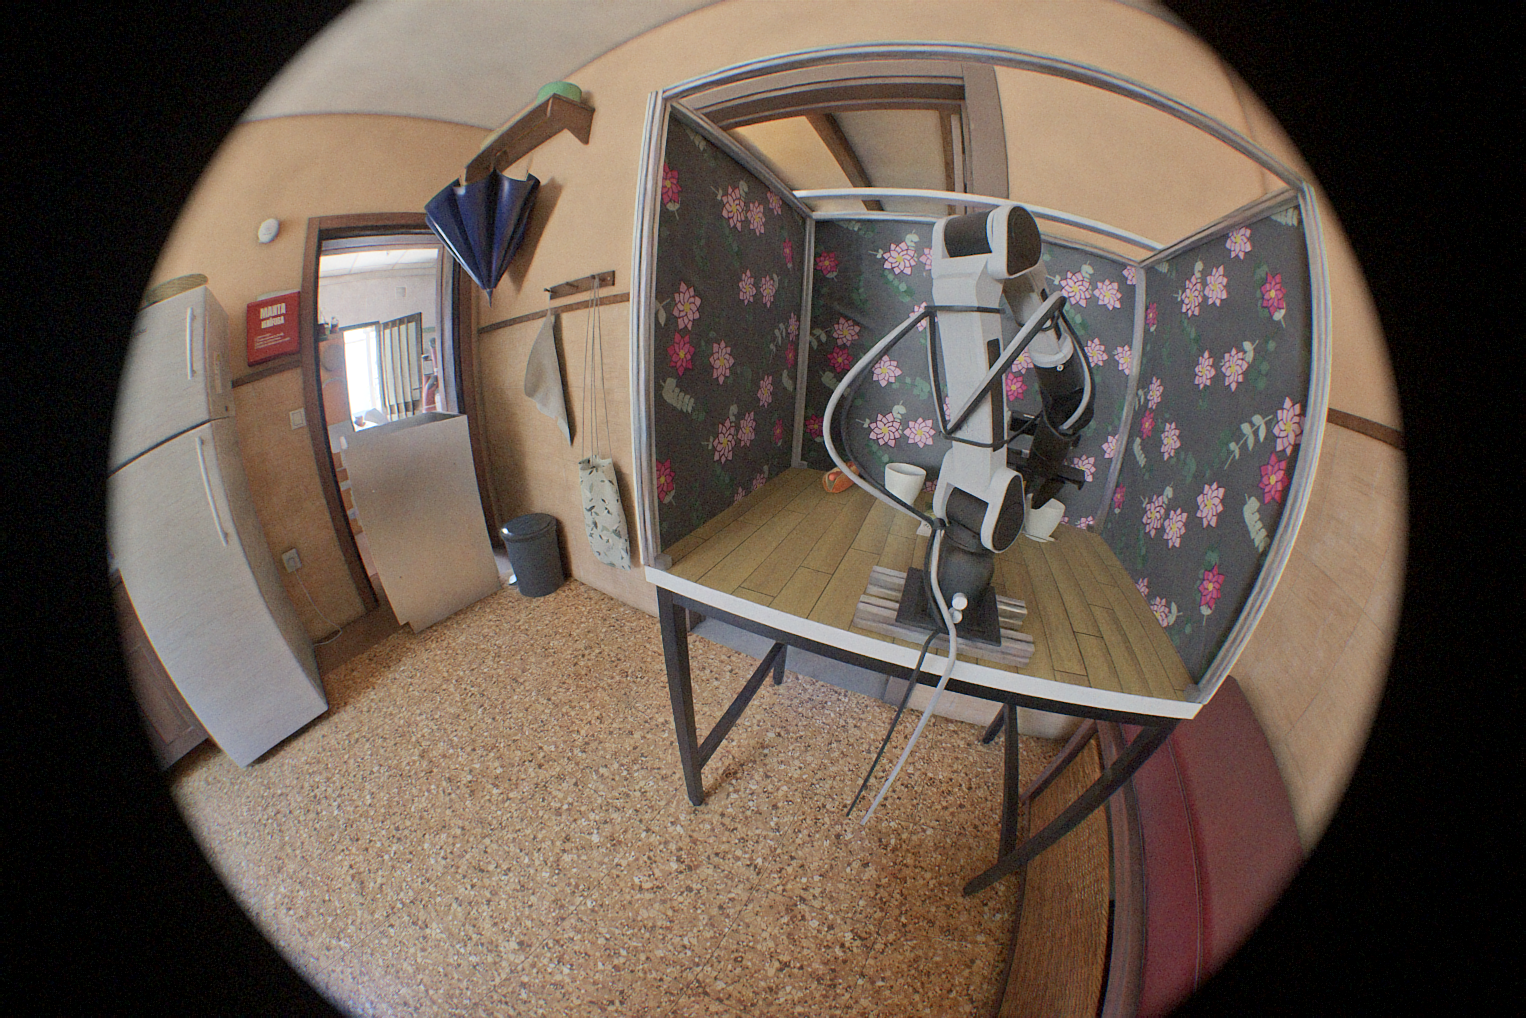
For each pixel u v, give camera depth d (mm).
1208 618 281
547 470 1694
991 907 517
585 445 1505
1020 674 361
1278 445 167
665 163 373
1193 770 265
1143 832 286
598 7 475
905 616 415
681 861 716
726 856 741
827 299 868
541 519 1722
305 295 702
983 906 527
